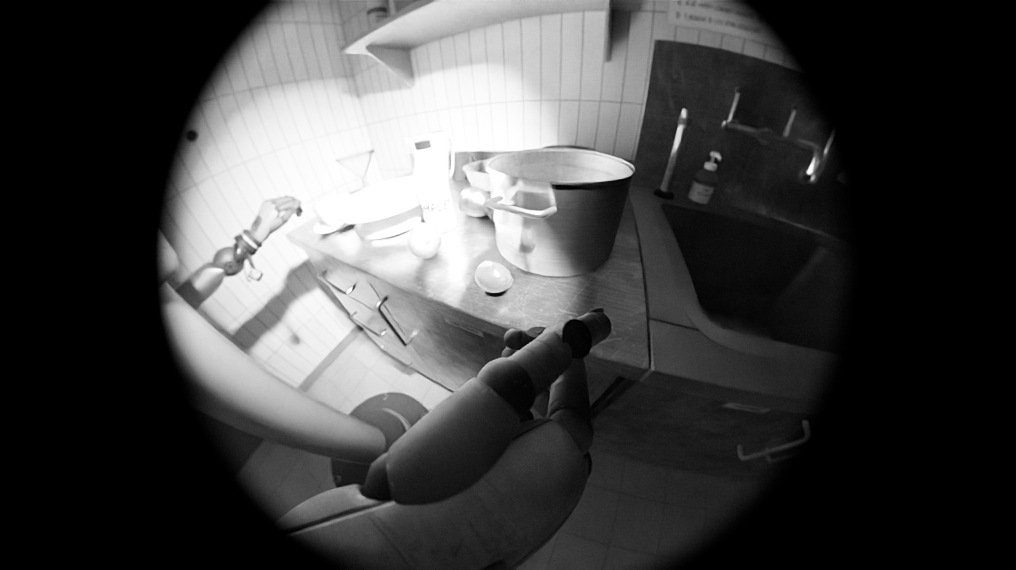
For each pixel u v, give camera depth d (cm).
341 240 48.5
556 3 39.5
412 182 56.0
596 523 51.8
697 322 24.7
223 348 23.6
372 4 44.1
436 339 49.1
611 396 35.9
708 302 68.4
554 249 30.3
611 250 36.1
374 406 86.2
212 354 20.8
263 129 56.2
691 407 25.8
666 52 41.2
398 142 98.4
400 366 108.3
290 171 71.7
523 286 32.9
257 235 35.4
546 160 43.8
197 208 41.4
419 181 39.4
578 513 55.6
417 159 38.3
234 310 58.5
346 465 58.4
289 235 54.8
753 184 49.1
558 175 45.6
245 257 33.4
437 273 36.3
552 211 24.6
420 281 34.9
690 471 50.6
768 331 55.4
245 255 33.4
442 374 73.3
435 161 39.3
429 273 36.4
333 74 73.3
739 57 32.6
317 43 60.3
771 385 16.0
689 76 42.2
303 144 73.4
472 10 42.3
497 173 28.1
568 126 66.5
